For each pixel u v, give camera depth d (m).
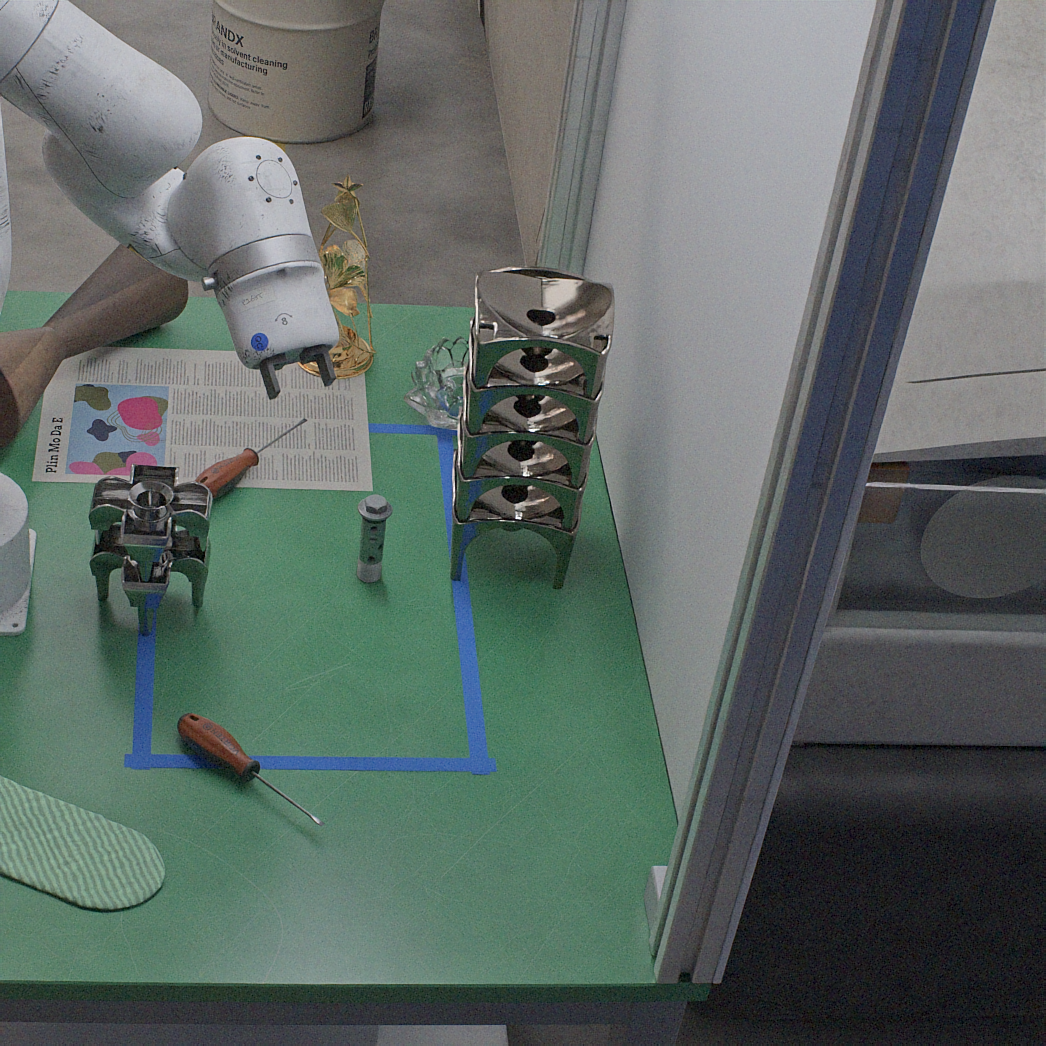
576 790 1.551
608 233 1.877
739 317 1.402
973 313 1.586
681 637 1.546
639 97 1.753
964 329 1.584
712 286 1.480
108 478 1.606
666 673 1.592
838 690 1.718
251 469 1.816
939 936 1.845
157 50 4.096
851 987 1.884
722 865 1.342
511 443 1.707
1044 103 1.670
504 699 1.621
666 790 1.560
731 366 1.420
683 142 1.583
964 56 0.973
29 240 3.491
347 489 1.808
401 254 3.574
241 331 1.411
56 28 1.333
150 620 1.622
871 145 1.001
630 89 1.793
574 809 1.535
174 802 1.498
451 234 3.644
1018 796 1.754
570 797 1.544
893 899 1.806
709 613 1.462
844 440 1.118
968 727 1.759
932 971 1.878
